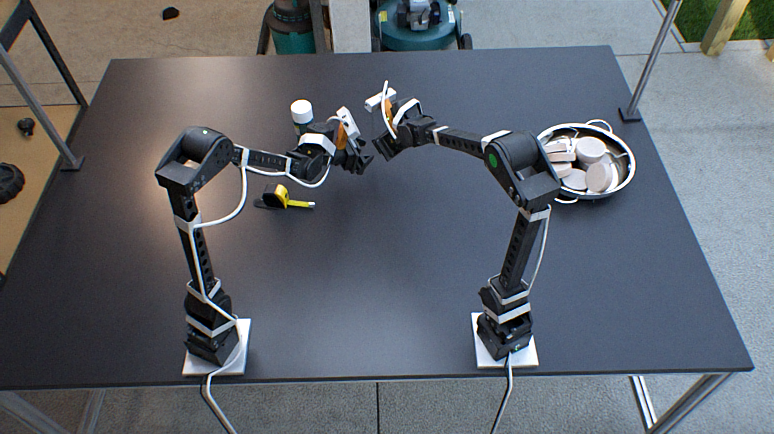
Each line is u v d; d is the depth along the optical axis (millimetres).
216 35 3617
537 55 2124
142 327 1447
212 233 1631
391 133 1463
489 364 1347
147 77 2090
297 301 1485
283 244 1601
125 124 1931
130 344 1418
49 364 1390
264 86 2044
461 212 1660
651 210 1650
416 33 3350
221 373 1351
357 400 2116
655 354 1372
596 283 1500
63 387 1367
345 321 1445
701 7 3658
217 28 3666
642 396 1884
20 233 1923
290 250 1588
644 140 1830
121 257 1585
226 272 1546
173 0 3886
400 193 1711
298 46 3231
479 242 1591
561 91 1992
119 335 1434
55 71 3413
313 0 2797
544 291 1488
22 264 1578
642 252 1559
